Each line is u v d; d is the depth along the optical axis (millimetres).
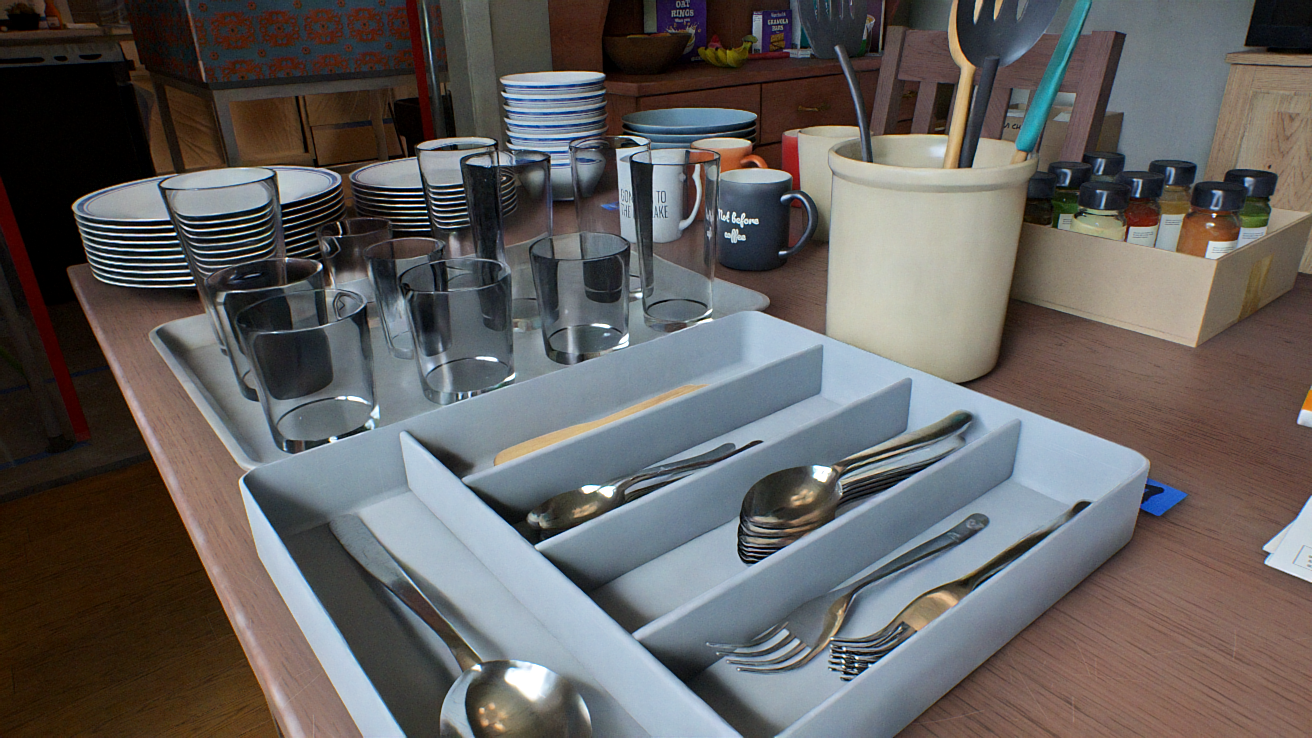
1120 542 443
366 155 5506
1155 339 712
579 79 1258
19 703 1356
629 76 2156
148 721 1316
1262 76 1983
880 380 574
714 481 457
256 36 2890
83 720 1321
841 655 349
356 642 394
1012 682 368
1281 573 430
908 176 572
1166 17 2513
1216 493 498
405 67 3241
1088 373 654
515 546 400
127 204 916
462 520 452
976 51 523
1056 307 779
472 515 437
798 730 287
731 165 1066
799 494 440
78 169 3044
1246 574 430
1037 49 1297
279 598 431
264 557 439
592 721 348
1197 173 2562
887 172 579
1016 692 362
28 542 1764
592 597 419
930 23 3122
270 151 5196
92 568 1676
